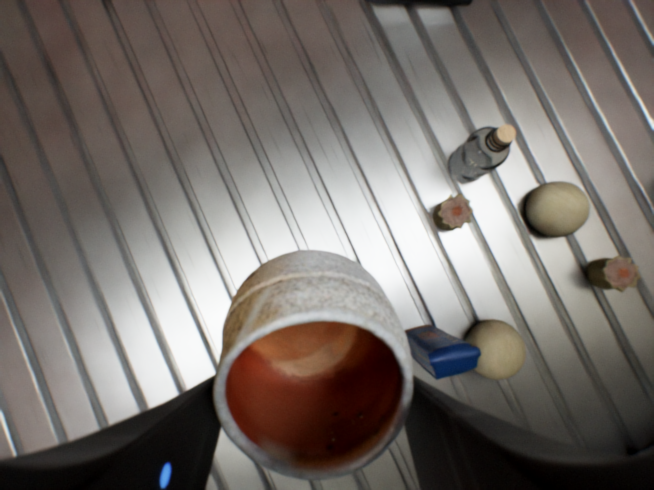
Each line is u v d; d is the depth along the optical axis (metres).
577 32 0.439
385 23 0.441
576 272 0.419
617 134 0.430
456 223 0.393
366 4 0.450
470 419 0.089
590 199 0.425
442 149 0.430
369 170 0.428
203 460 0.115
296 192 0.427
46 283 0.426
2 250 0.424
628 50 0.437
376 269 0.420
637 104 0.436
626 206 0.424
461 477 0.088
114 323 0.418
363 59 0.438
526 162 0.428
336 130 0.444
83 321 0.418
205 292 0.419
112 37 0.441
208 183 0.428
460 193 0.431
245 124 0.445
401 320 0.416
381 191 0.426
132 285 0.420
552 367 0.412
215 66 0.438
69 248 0.424
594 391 0.410
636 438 0.406
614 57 0.438
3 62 0.452
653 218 0.426
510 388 0.412
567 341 0.414
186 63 0.438
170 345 0.416
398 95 0.434
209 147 0.432
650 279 0.418
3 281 0.430
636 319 0.415
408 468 0.405
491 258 0.427
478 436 0.080
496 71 0.436
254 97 0.435
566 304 0.416
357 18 0.441
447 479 0.097
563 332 0.414
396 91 0.435
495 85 0.437
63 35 0.442
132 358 0.415
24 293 0.420
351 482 0.404
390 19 0.441
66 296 0.420
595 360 0.412
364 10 0.454
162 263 0.422
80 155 0.432
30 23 0.455
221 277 0.422
